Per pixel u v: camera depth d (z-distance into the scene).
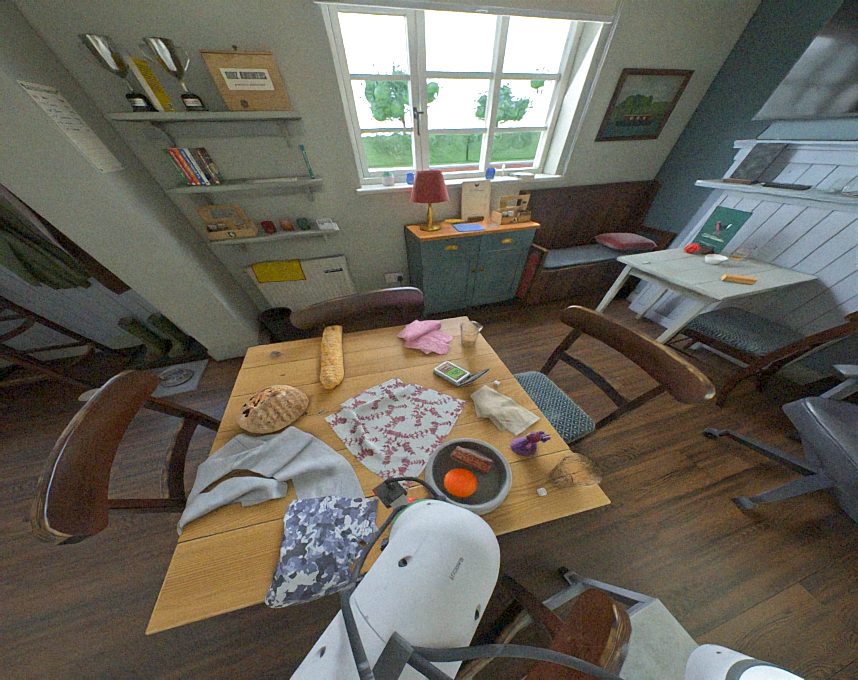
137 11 0.994
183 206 1.497
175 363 1.931
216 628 0.882
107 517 0.526
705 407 1.530
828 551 1.005
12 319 1.574
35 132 0.906
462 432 0.701
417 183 1.543
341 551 0.498
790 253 1.429
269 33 1.116
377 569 0.241
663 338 1.585
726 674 0.347
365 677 0.158
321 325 1.060
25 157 0.944
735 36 1.590
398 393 0.797
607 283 2.501
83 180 1.029
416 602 0.208
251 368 0.913
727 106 1.733
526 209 1.991
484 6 1.207
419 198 1.584
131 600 0.940
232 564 0.494
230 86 1.080
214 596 0.460
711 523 1.084
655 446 1.350
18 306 1.527
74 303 1.742
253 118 1.179
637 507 1.135
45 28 0.970
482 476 0.595
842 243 1.273
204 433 1.467
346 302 1.058
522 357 1.900
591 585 0.770
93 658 0.836
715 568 0.974
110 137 1.161
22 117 0.875
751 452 1.314
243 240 1.547
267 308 2.187
